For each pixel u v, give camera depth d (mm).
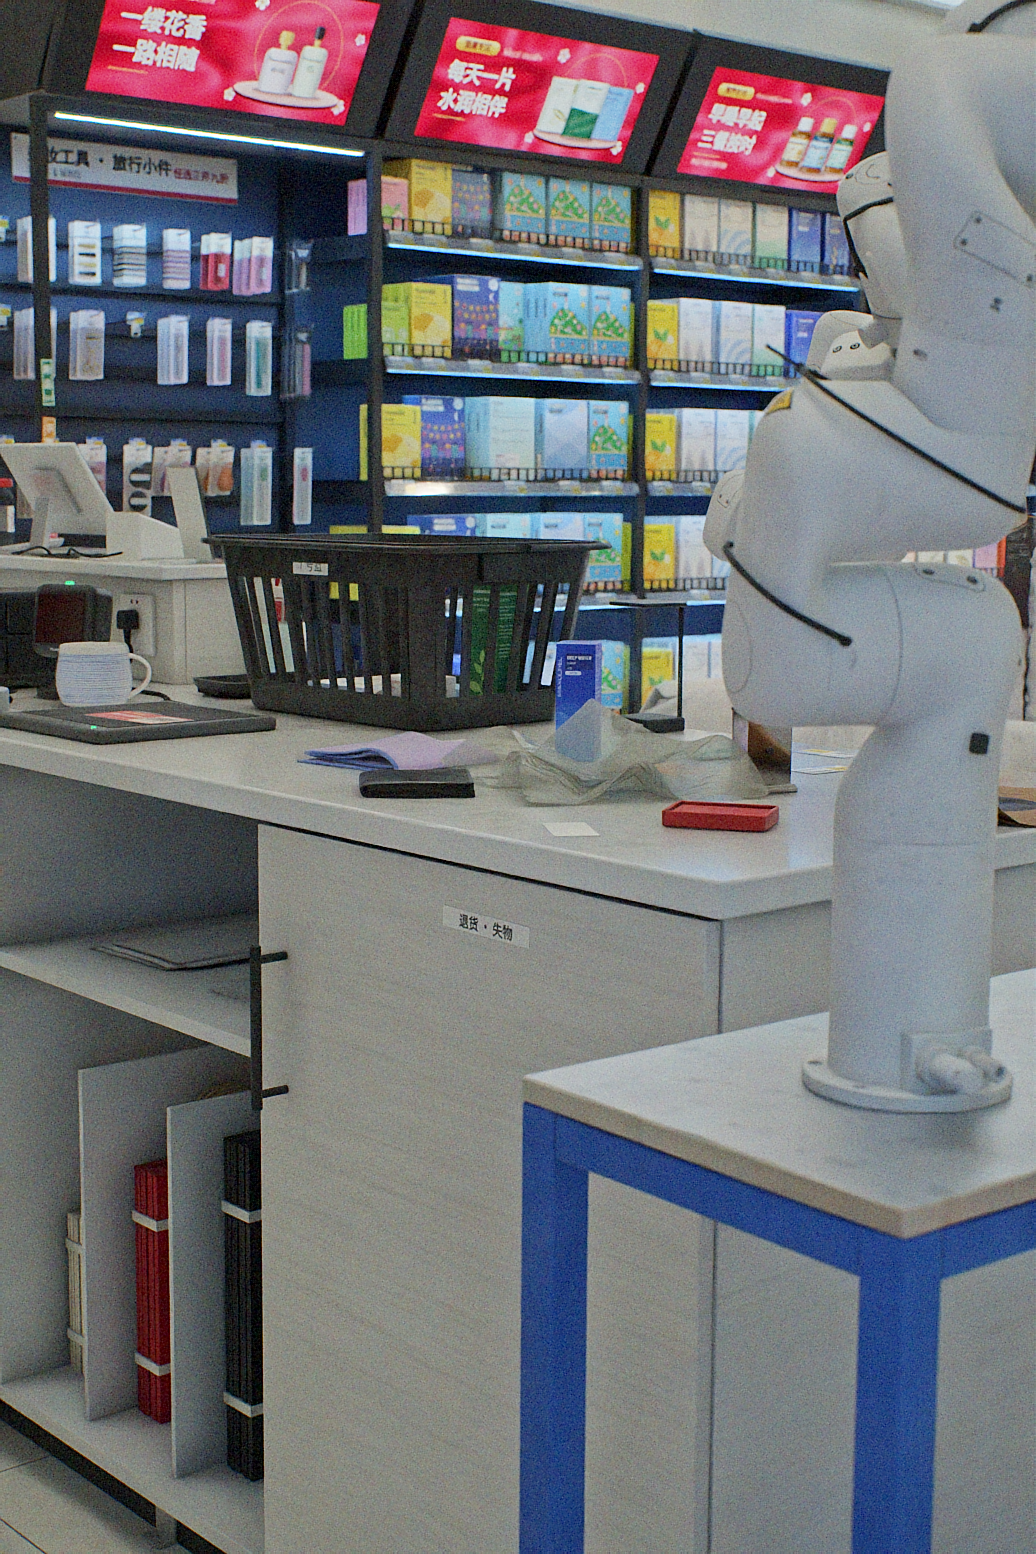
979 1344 1891
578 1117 1278
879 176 1565
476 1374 1867
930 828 1237
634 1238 1698
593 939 1705
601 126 5568
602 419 5785
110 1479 2539
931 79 1138
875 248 1513
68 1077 2631
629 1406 1719
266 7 4790
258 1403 2358
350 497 5365
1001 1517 1942
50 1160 2627
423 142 5259
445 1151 1874
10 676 2978
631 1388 1716
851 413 1162
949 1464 1881
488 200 5492
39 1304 2639
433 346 5363
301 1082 2035
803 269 6237
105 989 2347
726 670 1250
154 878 2681
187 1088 2555
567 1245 1317
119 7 4584
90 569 3167
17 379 5062
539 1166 1311
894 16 6954
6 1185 2591
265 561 2659
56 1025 2612
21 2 4650
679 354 5953
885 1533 1107
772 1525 1731
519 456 5606
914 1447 1104
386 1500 1986
